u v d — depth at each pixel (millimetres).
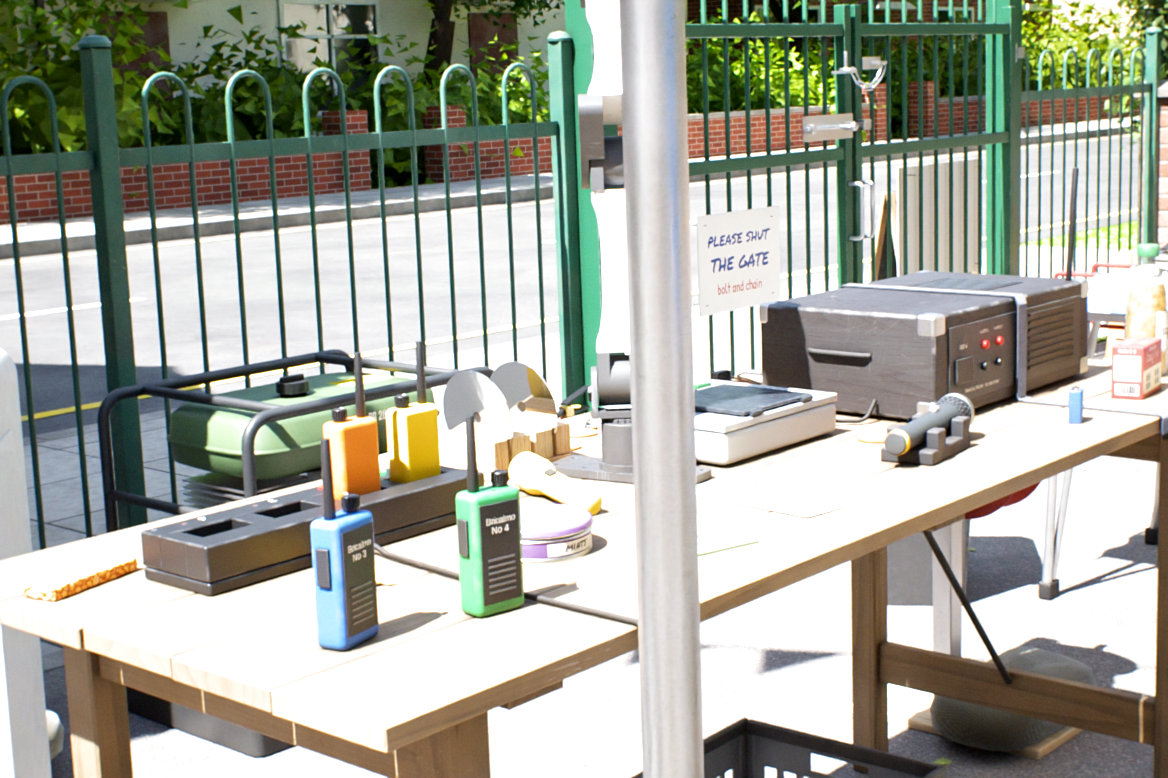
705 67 5177
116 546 1885
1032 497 4960
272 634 1562
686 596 1085
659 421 1064
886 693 3051
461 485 1926
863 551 1823
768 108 5432
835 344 2432
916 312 2368
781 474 2100
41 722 2517
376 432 1878
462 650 1500
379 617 1601
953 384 2370
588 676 3614
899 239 6127
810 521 1885
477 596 1579
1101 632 3774
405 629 1563
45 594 1688
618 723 3346
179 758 3250
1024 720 3081
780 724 3311
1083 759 3094
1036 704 2829
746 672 3604
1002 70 6562
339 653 1503
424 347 4585
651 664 1094
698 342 8006
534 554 1758
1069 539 4513
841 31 5681
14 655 2278
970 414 2243
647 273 1050
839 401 2442
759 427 2189
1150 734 2703
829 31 5630
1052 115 7125
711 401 2246
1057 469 2145
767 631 3862
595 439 2350
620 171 2088
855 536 1818
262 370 3807
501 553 1587
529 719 3384
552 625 1559
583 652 1496
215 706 1700
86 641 1602
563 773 3115
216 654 1513
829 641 3780
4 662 2192
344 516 1506
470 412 2161
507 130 4749
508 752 3222
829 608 4010
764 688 3507
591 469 2119
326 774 3150
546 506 1852
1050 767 3064
